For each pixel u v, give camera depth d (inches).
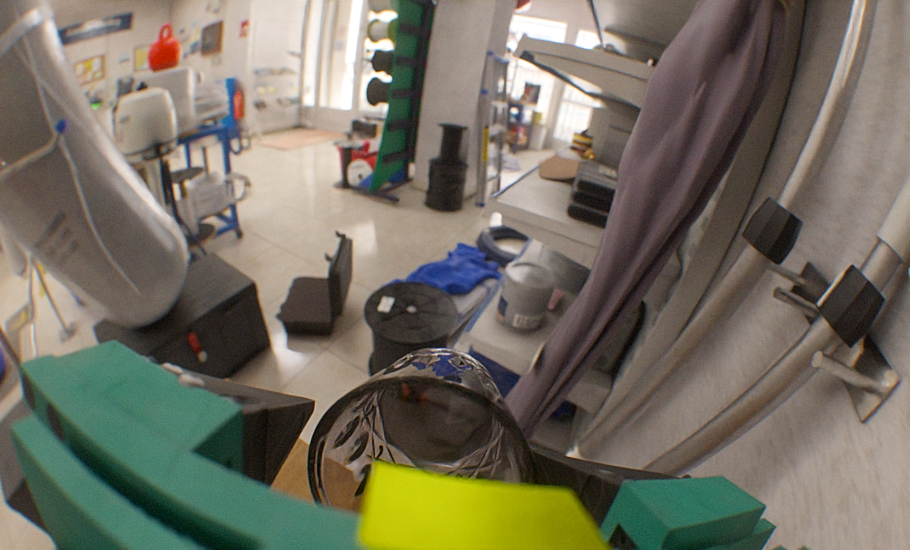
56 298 34.93
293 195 98.52
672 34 31.84
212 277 39.72
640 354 22.84
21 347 20.61
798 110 10.47
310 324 50.54
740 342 12.84
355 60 162.45
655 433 18.47
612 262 14.83
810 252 8.99
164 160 38.96
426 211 102.83
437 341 43.64
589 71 16.19
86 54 80.22
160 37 31.10
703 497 2.43
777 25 7.22
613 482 2.81
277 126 169.19
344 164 106.12
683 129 10.13
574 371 20.03
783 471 6.75
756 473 8.02
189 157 67.49
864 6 2.72
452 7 81.57
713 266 17.85
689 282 18.98
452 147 95.98
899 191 4.23
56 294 35.66
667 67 9.84
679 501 2.34
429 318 44.47
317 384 44.69
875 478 3.12
